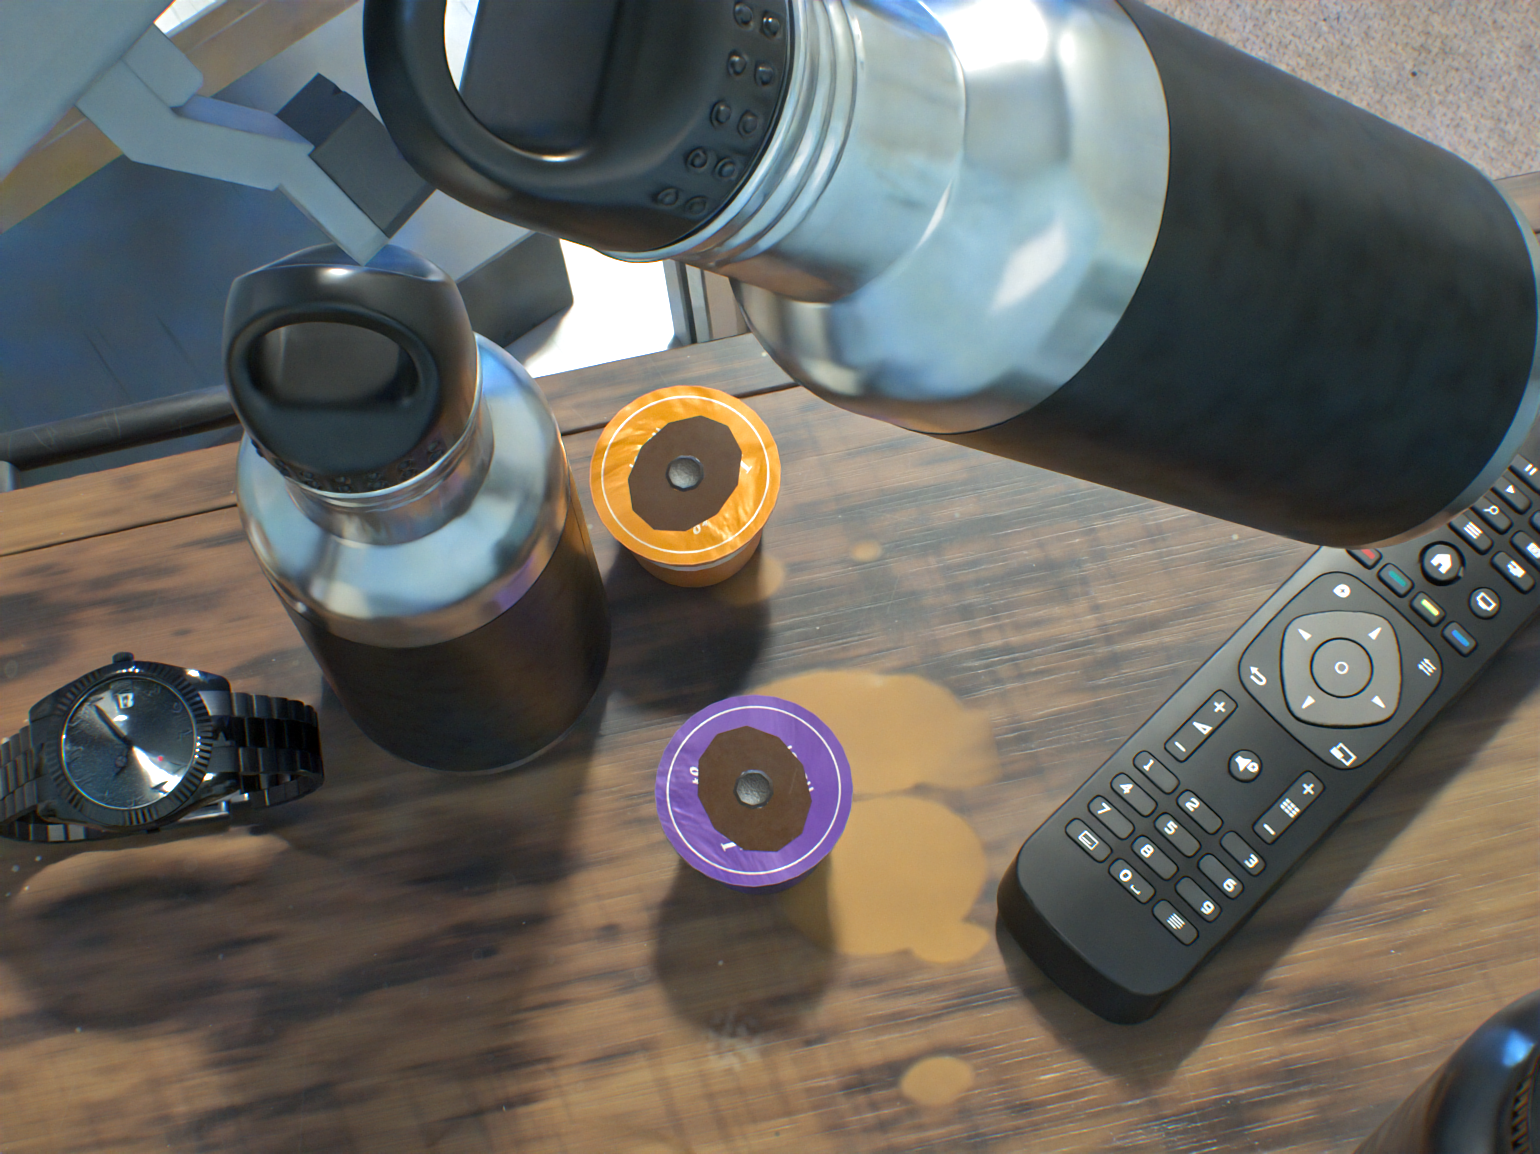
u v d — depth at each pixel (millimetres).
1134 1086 730
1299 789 729
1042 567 773
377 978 746
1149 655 765
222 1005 745
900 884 748
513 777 761
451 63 1625
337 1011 743
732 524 741
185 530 785
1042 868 726
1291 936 740
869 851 751
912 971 741
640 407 751
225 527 785
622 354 1567
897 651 768
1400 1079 728
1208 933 719
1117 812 729
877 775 757
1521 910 740
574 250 1587
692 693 766
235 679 772
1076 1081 731
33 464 867
